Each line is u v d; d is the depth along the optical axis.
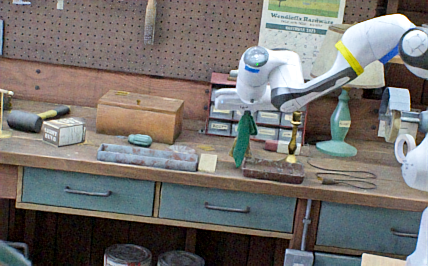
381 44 2.535
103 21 3.311
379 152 3.280
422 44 2.418
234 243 3.662
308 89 2.585
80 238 3.669
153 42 3.327
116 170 2.824
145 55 3.340
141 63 3.348
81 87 3.392
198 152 3.031
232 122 3.379
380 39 2.531
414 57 2.430
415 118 2.964
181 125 3.224
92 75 3.379
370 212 2.887
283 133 3.232
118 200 2.896
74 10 3.303
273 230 2.911
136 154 2.907
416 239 2.907
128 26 3.314
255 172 2.829
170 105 3.119
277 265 3.475
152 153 2.904
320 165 3.049
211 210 2.898
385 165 3.136
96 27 3.317
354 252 2.926
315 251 2.940
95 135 3.082
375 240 2.912
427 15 3.361
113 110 3.076
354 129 3.411
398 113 2.893
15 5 3.303
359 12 3.283
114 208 2.903
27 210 3.545
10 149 2.838
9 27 3.325
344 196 2.829
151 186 2.881
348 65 2.557
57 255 3.690
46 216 3.649
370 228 2.901
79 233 3.663
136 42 3.328
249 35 3.313
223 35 3.315
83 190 2.889
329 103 3.387
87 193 2.850
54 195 2.896
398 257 2.927
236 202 2.889
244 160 2.921
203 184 2.829
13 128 3.051
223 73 3.351
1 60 3.372
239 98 2.774
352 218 2.894
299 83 2.609
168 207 2.898
